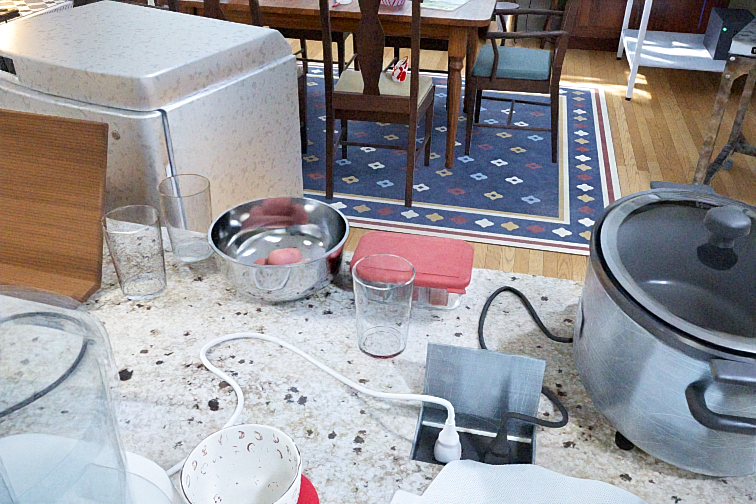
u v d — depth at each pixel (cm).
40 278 100.3
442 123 401.5
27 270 102.0
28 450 54.0
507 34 324.1
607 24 520.8
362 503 69.8
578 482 70.8
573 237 293.6
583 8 518.6
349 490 71.1
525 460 79.1
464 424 82.4
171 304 97.7
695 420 66.1
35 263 101.9
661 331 64.3
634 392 70.0
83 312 95.9
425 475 72.9
